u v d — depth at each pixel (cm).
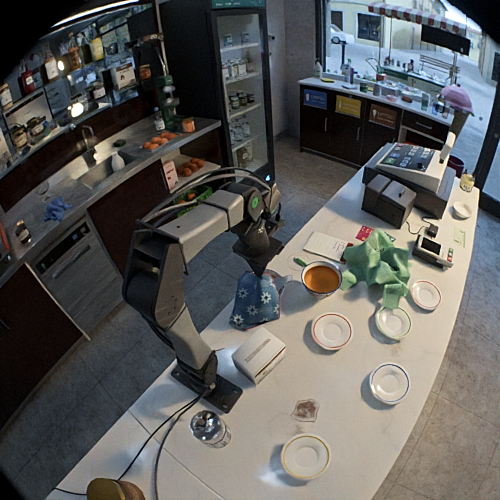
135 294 40.5
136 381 165.6
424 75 361.9
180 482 55.4
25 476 110.5
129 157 173.9
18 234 114.3
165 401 69.2
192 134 177.7
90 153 164.6
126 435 62.6
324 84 250.9
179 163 232.5
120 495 42.2
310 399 68.5
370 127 252.9
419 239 96.5
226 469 57.9
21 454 120.9
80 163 168.5
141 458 58.8
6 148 104.5
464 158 340.3
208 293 207.0
